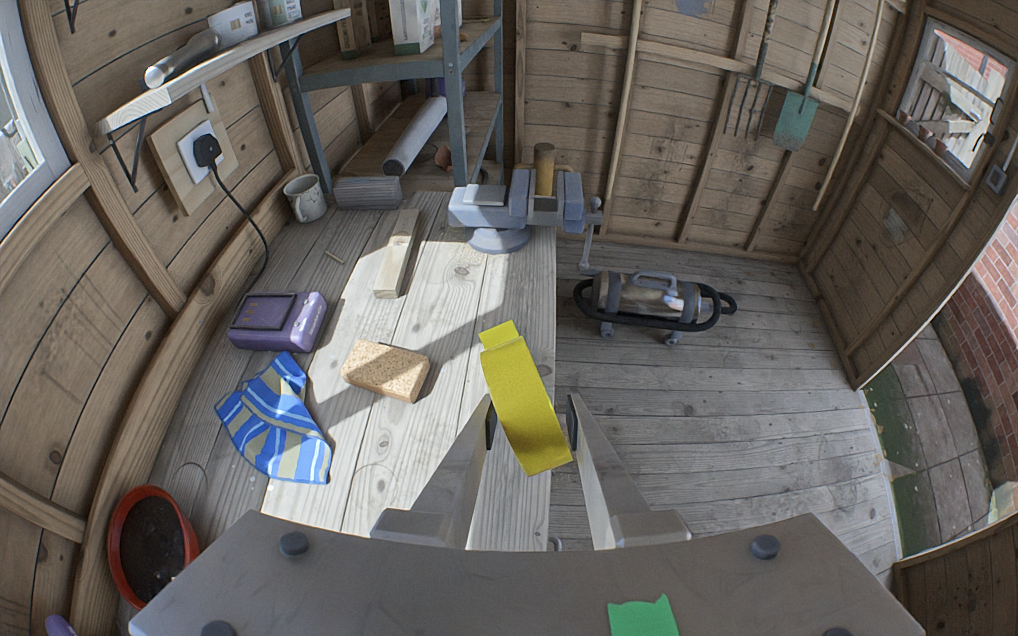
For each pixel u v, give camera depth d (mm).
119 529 267
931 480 988
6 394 158
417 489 411
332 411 473
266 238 695
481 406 166
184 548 281
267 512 372
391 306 594
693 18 1121
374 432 457
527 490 413
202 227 561
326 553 56
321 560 54
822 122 1311
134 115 249
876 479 1077
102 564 226
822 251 1725
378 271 646
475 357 534
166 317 487
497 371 166
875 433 1225
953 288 783
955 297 1413
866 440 1210
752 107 1281
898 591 688
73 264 282
